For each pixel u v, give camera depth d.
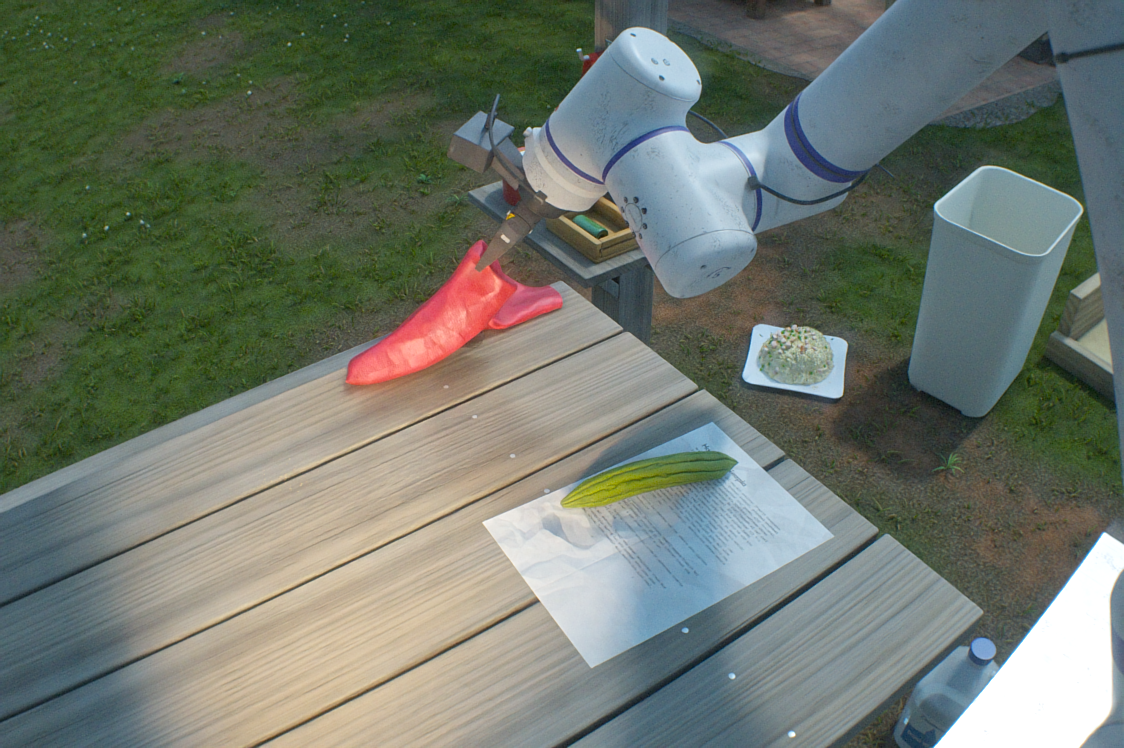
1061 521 1.954
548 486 1.027
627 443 1.078
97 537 0.957
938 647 0.846
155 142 3.547
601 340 1.236
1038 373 2.370
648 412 1.122
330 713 0.802
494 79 3.902
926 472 2.094
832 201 0.972
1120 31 0.396
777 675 0.832
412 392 1.150
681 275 0.875
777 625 0.877
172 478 1.032
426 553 0.953
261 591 0.909
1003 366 2.124
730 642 0.881
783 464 1.048
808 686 0.821
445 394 1.147
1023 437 2.176
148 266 2.812
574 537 0.969
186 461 1.054
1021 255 1.906
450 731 0.791
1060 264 2.133
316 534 0.971
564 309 1.282
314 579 0.933
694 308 2.601
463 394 1.147
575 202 1.002
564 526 0.981
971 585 1.830
